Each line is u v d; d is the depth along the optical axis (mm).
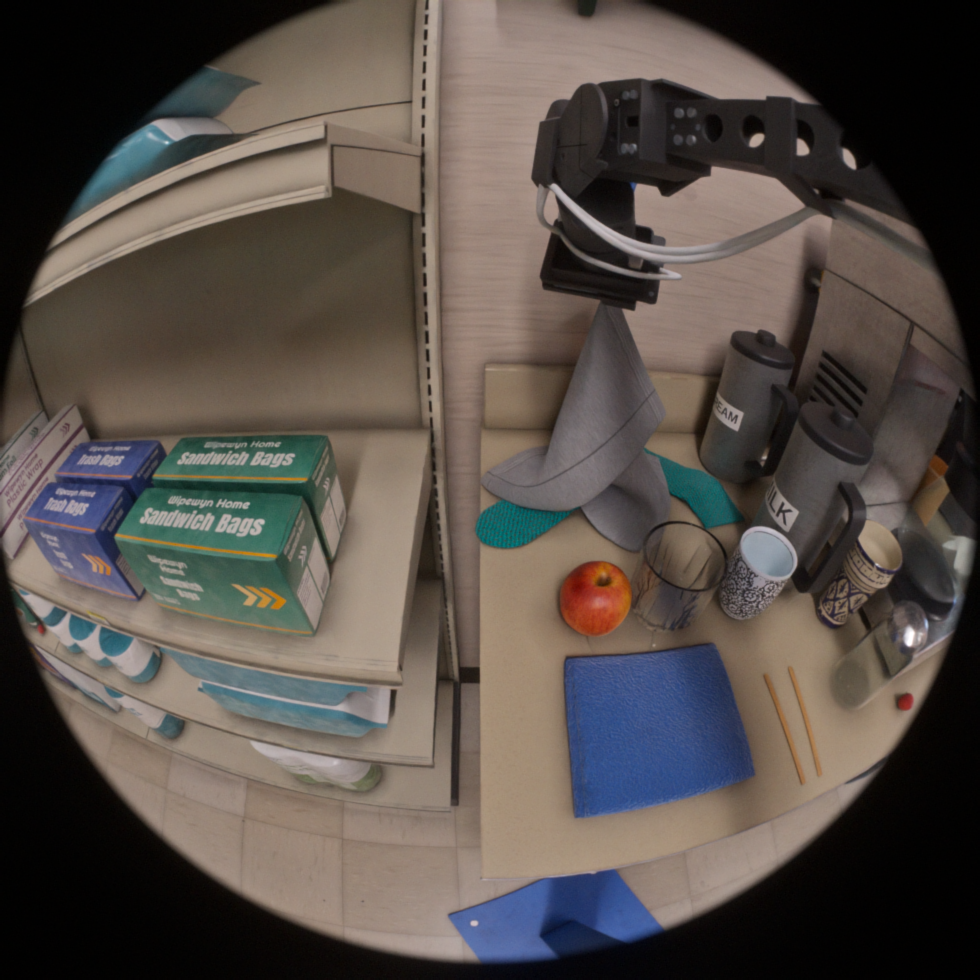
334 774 706
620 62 359
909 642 230
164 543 303
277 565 305
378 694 585
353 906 641
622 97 164
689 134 146
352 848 797
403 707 626
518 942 572
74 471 372
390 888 709
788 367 476
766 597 368
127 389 575
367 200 444
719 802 257
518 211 509
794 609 414
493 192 492
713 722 312
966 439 253
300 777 783
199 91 150
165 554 304
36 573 354
